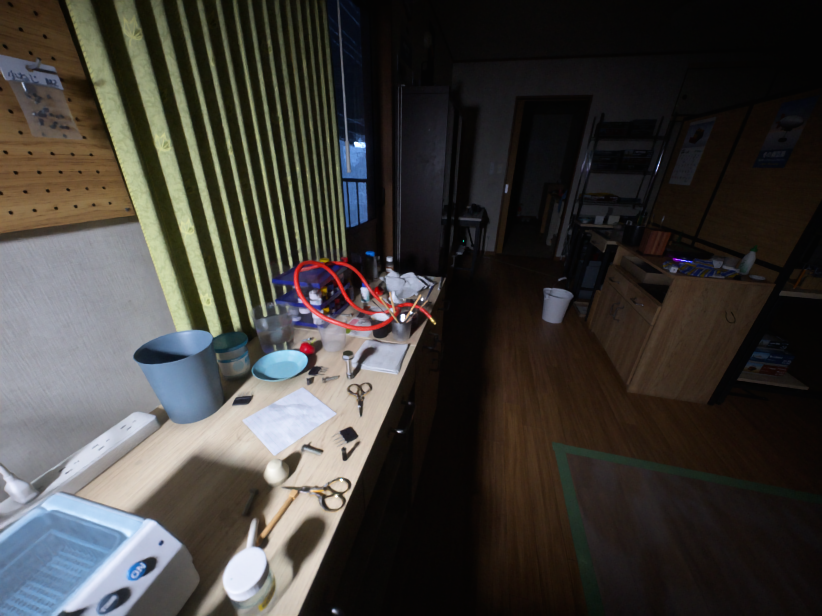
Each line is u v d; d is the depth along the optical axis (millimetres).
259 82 778
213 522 411
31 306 470
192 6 602
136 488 450
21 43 415
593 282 3101
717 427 1630
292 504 435
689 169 2223
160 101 551
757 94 3343
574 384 1926
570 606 948
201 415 568
